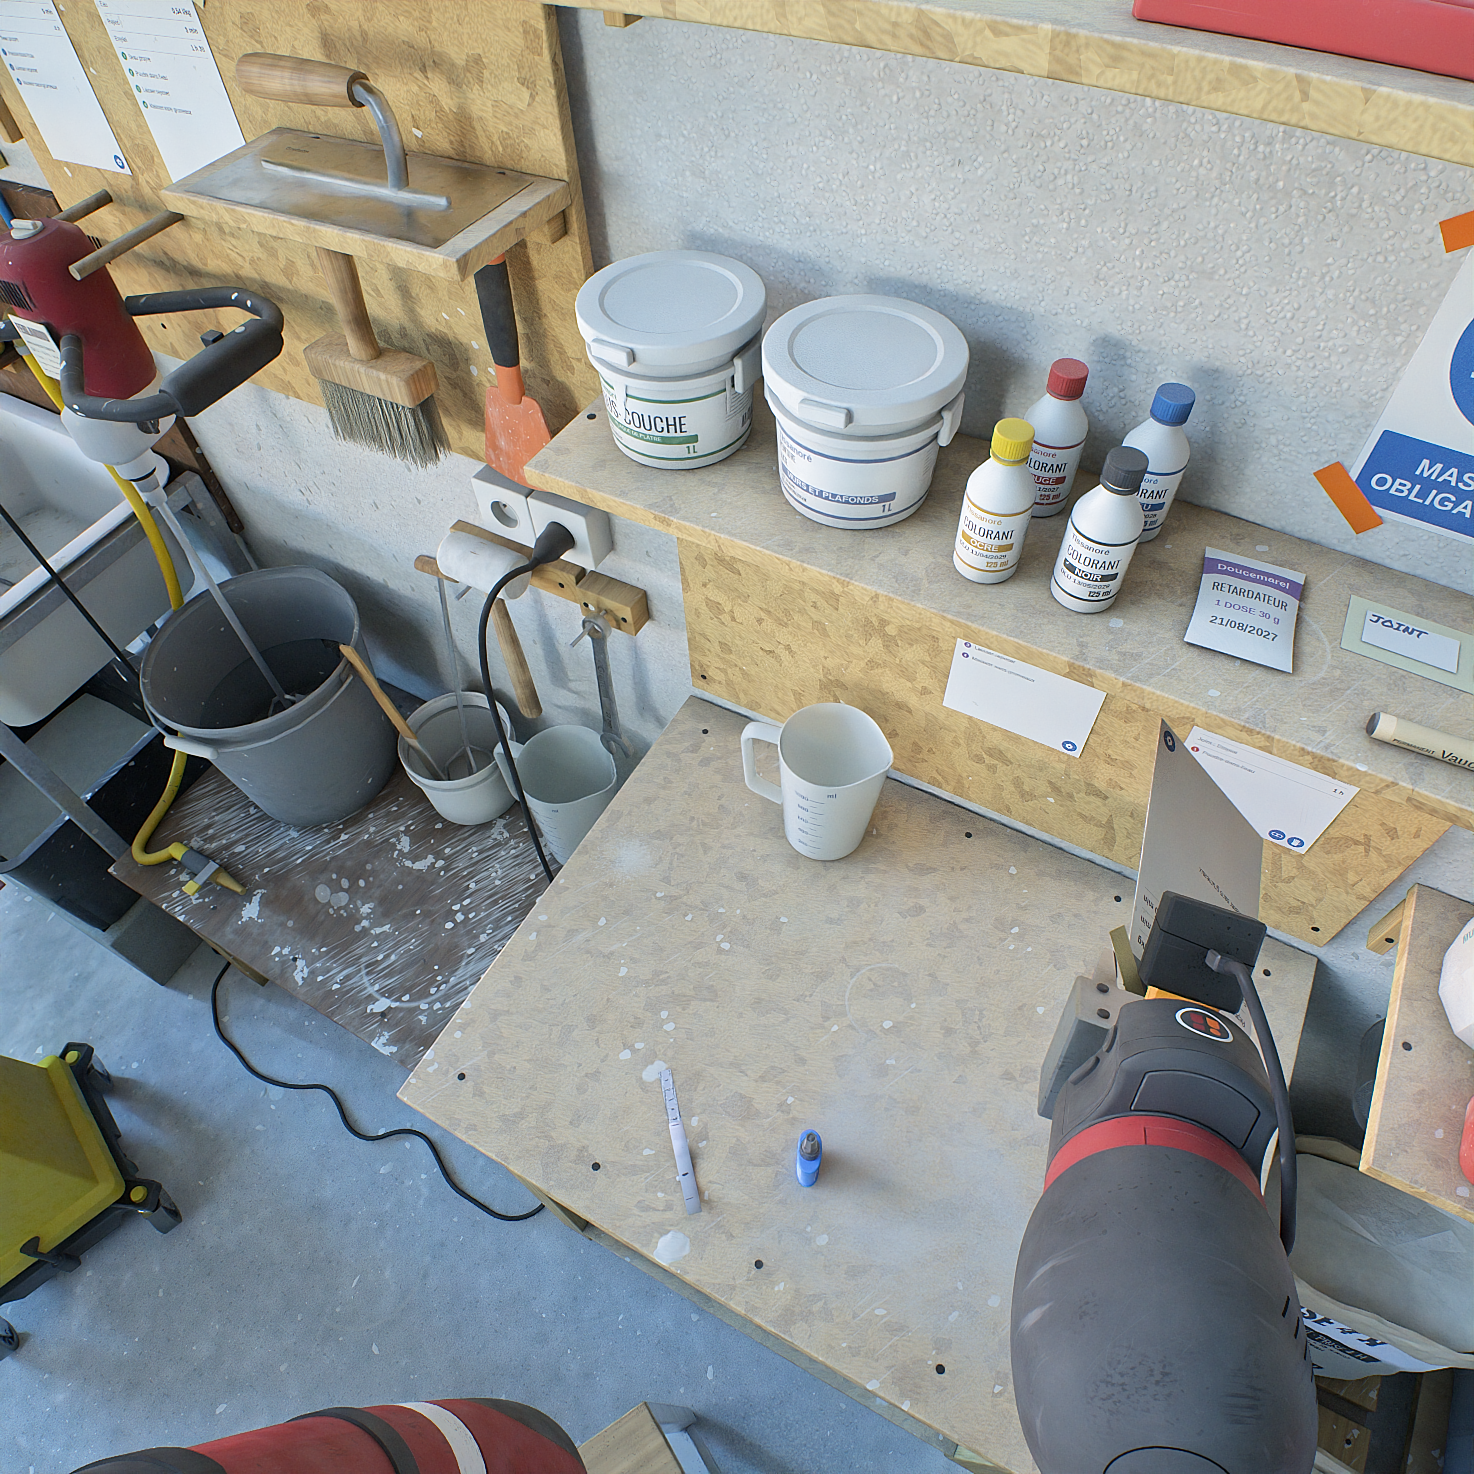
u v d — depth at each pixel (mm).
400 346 982
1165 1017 384
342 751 1466
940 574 673
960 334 647
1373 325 562
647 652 1248
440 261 671
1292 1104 1275
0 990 1893
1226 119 523
